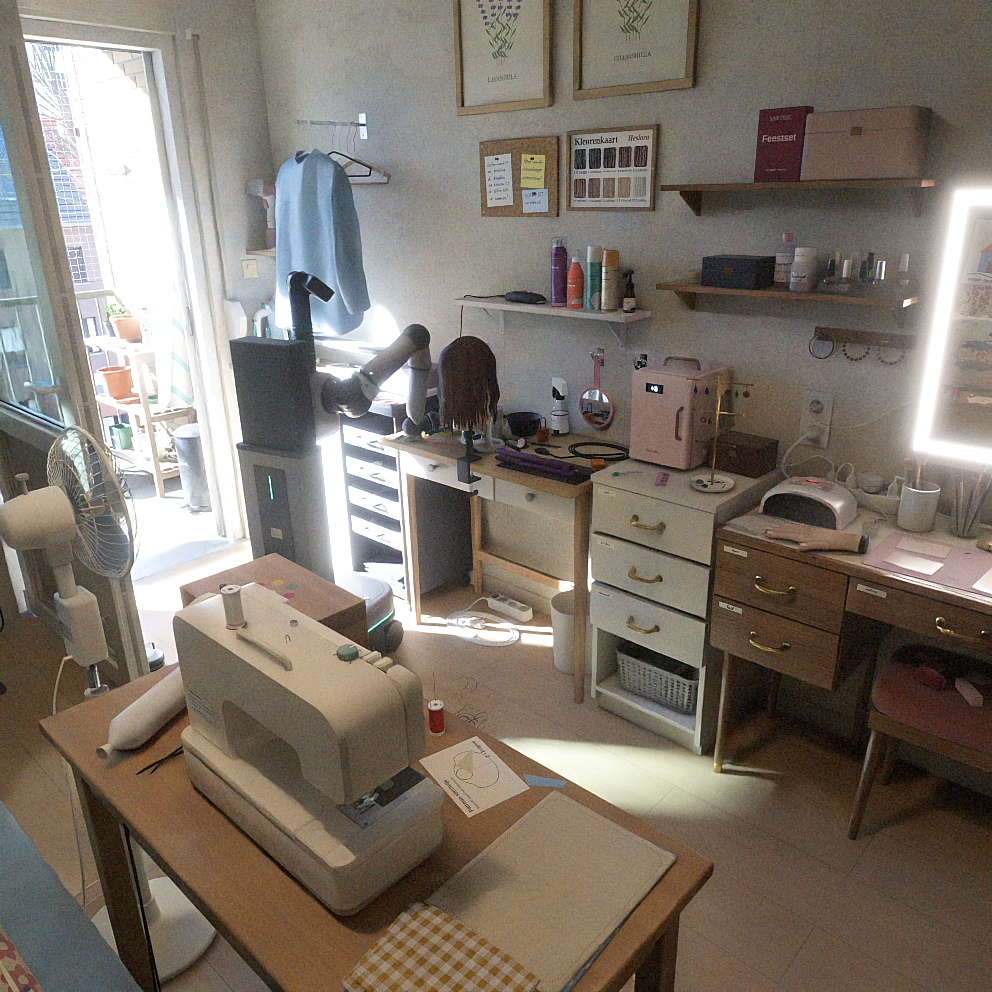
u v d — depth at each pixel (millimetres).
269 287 3724
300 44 3260
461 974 847
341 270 2962
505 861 1054
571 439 2760
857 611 1832
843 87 1972
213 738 1143
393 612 2888
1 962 1032
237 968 1754
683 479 2244
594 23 2359
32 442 2667
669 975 1109
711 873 1053
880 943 1779
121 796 1189
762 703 2607
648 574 2261
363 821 1004
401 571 3250
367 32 2993
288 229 3109
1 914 1246
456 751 1268
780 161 2025
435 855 1071
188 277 3519
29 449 2825
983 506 2016
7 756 2438
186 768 1244
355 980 849
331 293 2432
